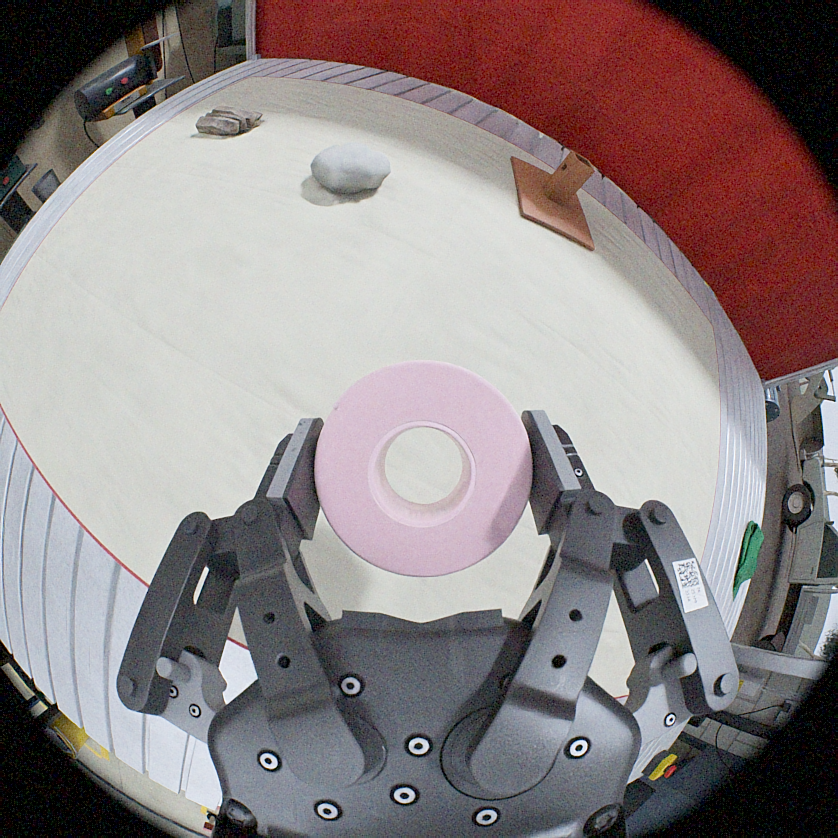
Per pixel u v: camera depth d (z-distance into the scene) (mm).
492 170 313
